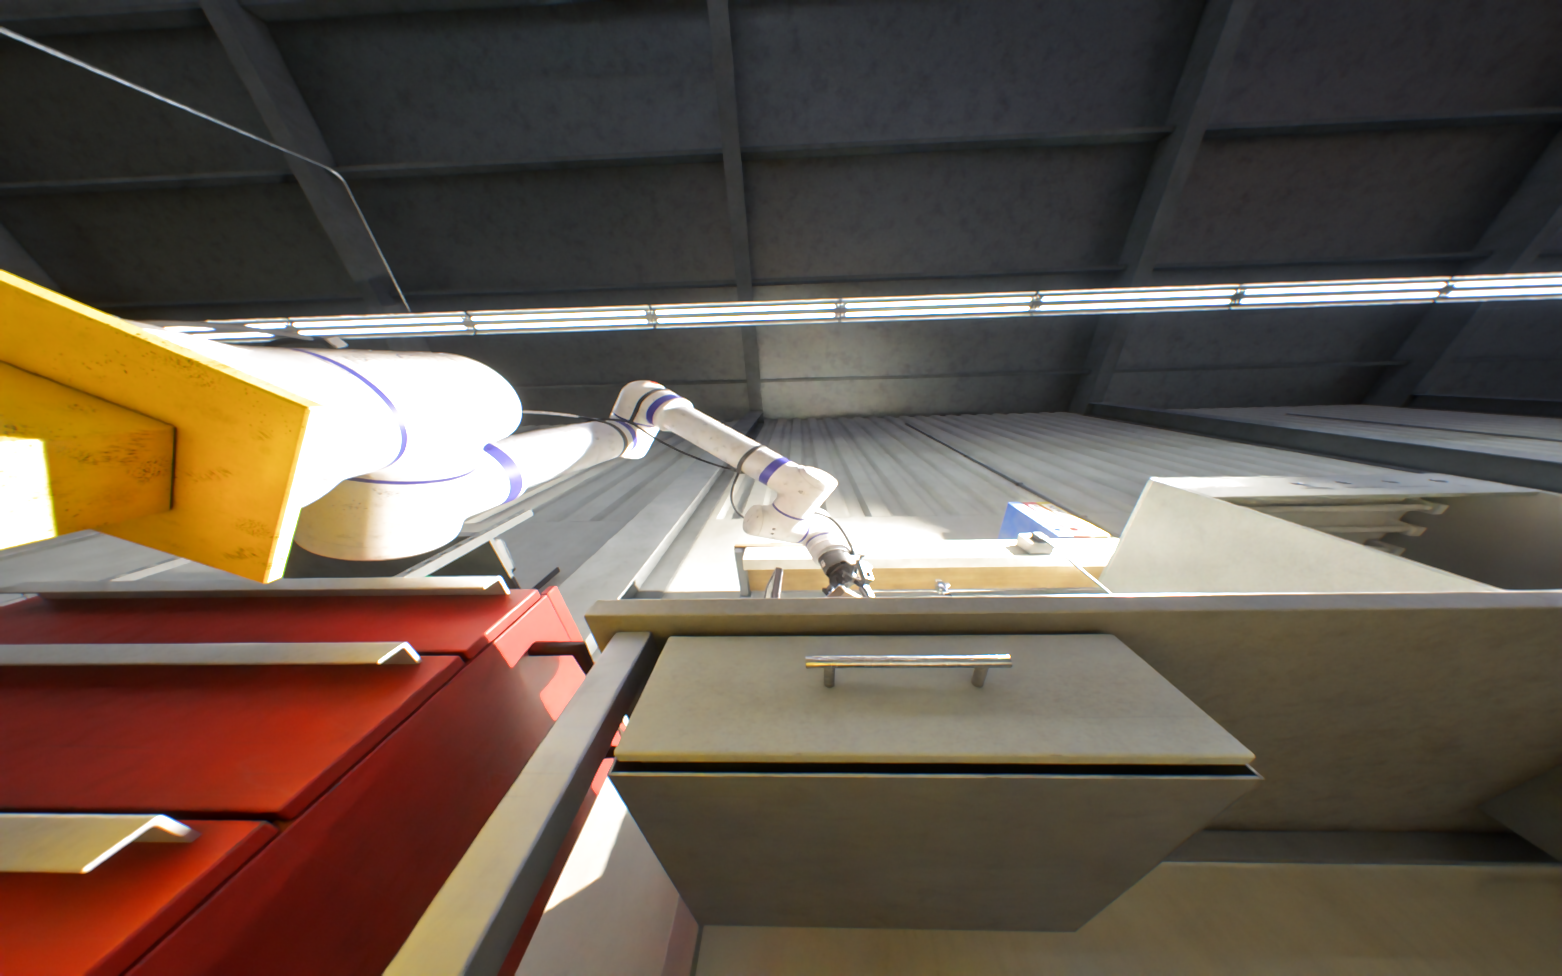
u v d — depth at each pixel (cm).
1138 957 52.3
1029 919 42.2
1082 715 28.5
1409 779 51.8
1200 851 58.5
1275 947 52.9
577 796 25.7
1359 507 84.3
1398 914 55.6
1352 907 56.4
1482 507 79.3
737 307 294.8
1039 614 36.9
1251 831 60.8
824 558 82.0
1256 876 60.1
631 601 40.3
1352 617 36.3
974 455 340.8
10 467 18.7
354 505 41.2
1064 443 368.9
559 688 46.4
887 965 52.3
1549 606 35.4
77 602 43.4
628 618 38.3
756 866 35.4
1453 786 52.6
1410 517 88.8
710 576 151.5
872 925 44.6
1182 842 30.7
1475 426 397.9
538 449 66.1
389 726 27.7
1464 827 59.1
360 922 25.4
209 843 20.3
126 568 172.5
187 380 21.5
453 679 32.7
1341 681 41.3
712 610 38.4
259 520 26.5
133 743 26.1
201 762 24.7
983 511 215.8
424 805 29.8
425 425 37.5
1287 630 37.4
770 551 118.3
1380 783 52.5
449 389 40.4
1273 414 509.9
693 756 26.6
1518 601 36.2
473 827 34.0
